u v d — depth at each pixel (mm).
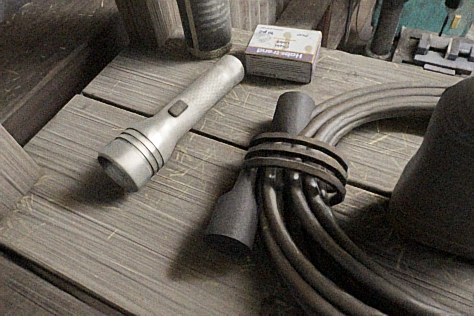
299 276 234
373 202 287
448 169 196
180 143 337
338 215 283
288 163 263
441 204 219
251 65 374
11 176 297
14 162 295
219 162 321
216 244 258
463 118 178
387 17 1256
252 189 275
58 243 285
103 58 466
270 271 260
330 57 394
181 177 314
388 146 318
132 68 407
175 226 287
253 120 348
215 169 317
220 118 352
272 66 366
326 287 225
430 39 1299
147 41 425
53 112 421
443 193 212
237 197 257
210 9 359
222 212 252
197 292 255
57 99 420
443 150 190
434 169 203
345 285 243
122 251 277
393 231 272
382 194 295
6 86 395
